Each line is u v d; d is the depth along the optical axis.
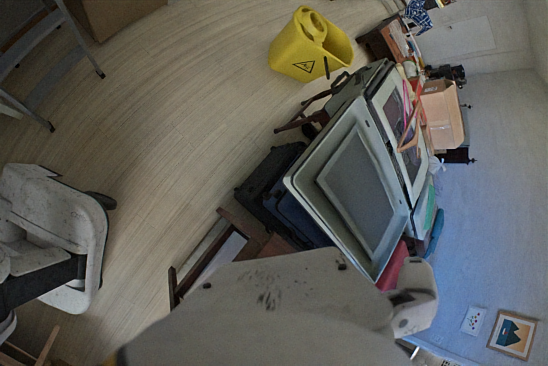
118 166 0.800
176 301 0.671
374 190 0.794
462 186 1.742
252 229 0.664
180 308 0.062
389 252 0.865
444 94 0.903
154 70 0.834
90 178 0.719
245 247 0.626
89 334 0.655
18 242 0.316
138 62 0.776
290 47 0.955
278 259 0.113
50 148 0.565
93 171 0.726
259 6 1.107
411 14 2.087
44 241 0.428
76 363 0.536
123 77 0.748
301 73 1.218
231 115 1.103
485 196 1.413
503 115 1.552
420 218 0.933
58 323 0.533
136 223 0.867
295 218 0.733
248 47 1.109
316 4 1.407
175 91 0.916
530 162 0.976
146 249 0.898
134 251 0.862
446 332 0.977
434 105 1.018
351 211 0.720
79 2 0.296
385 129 0.668
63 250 0.410
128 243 0.844
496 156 1.474
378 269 0.844
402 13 2.205
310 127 1.257
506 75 1.661
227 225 0.853
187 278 0.738
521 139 1.170
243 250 0.621
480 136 1.824
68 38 0.480
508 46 1.295
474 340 0.721
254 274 0.093
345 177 0.652
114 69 0.709
